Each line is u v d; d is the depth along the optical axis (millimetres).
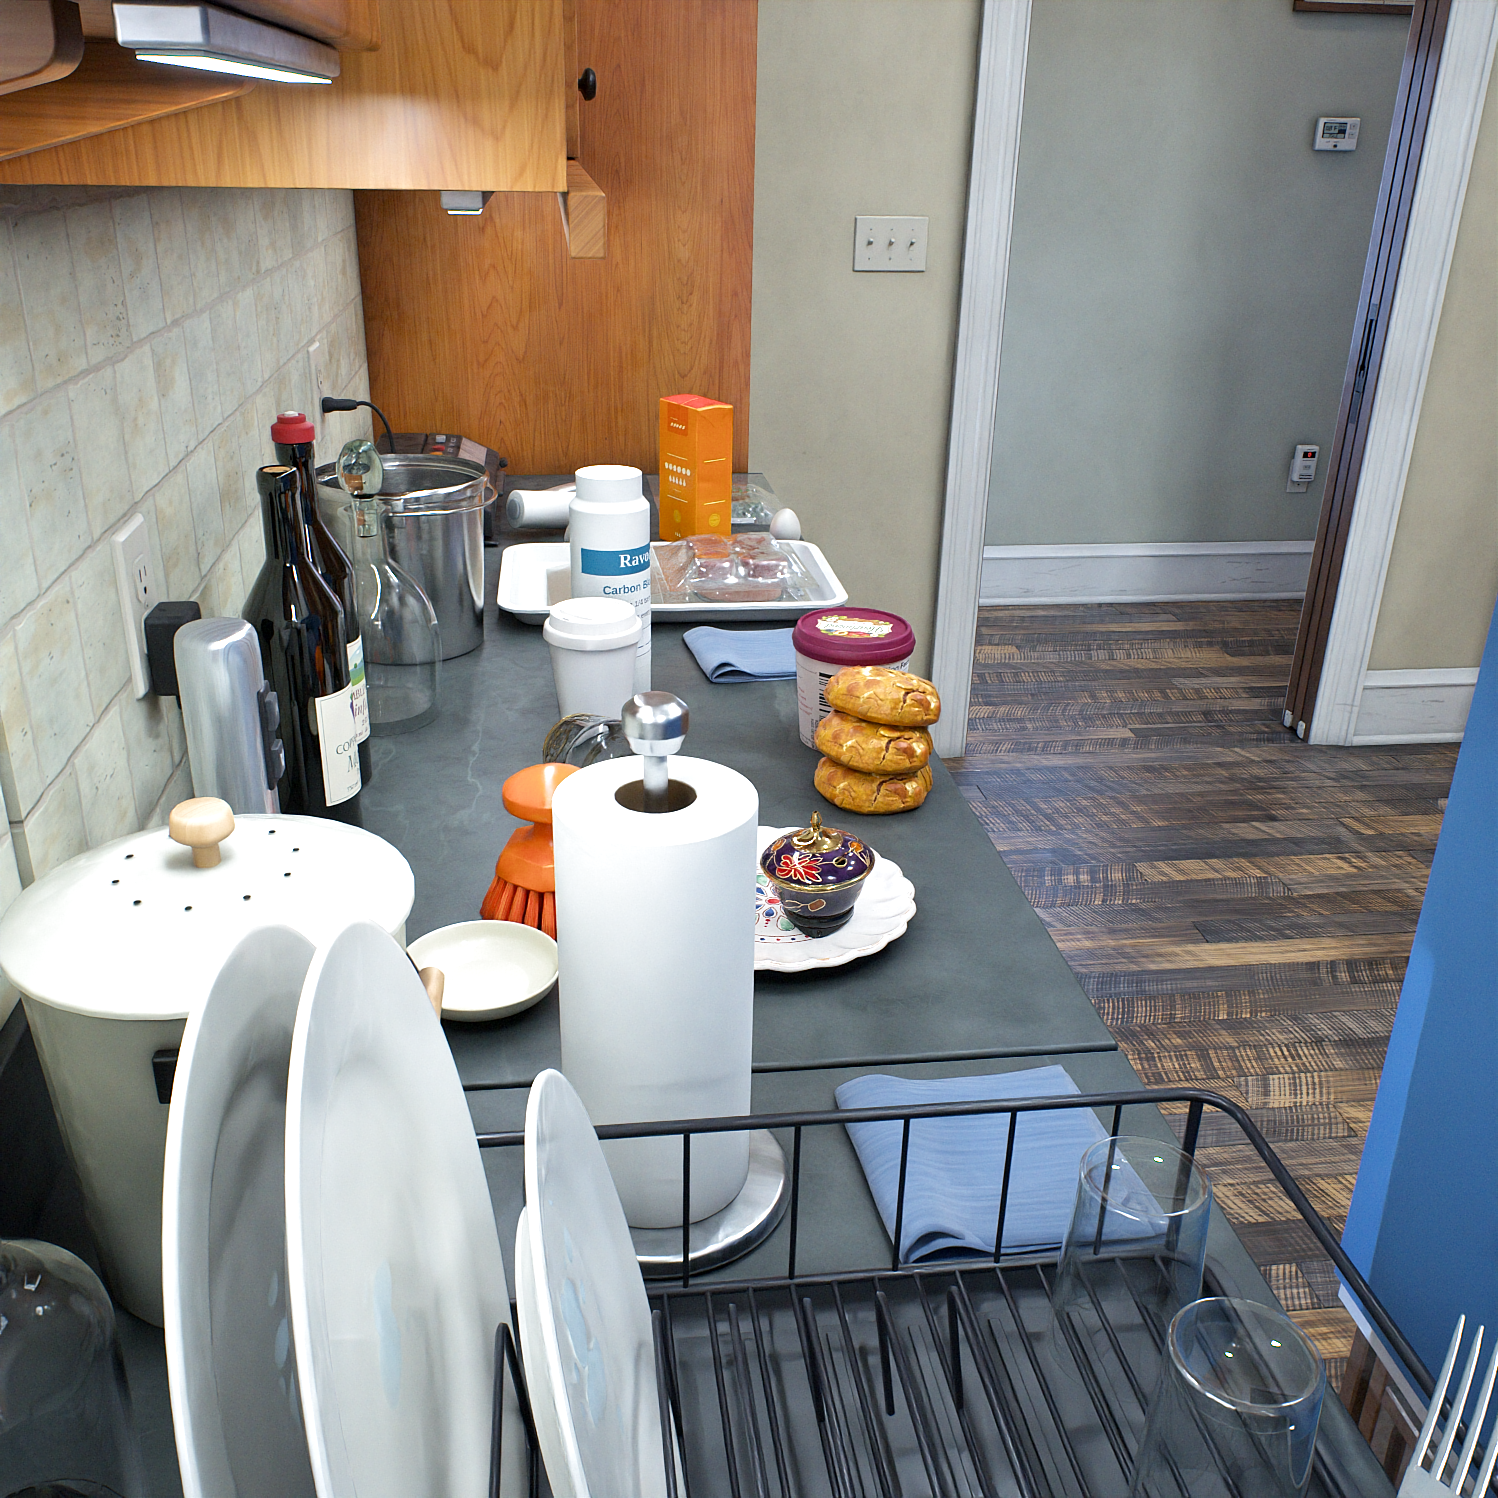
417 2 632
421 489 1611
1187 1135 668
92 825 872
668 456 1938
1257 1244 2036
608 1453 502
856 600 3408
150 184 648
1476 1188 729
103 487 915
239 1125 463
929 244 3100
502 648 1576
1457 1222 746
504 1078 870
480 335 2257
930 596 3428
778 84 2935
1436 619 3628
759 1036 915
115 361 949
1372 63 4237
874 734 1198
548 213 2198
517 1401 578
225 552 1246
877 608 3423
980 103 2971
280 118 644
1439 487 3483
